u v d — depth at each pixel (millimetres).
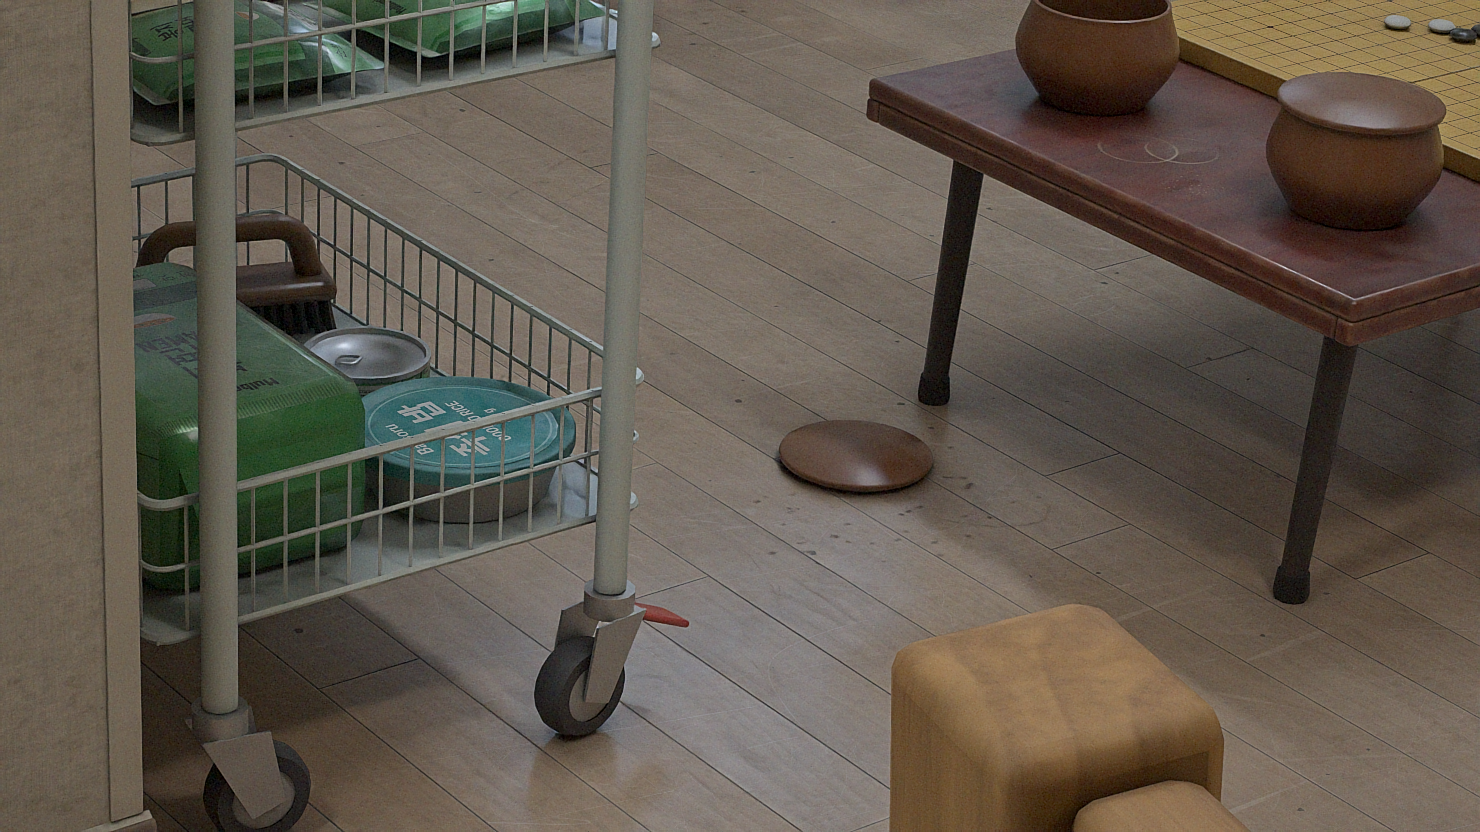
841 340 2700
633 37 1952
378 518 2080
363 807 2038
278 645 2209
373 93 1890
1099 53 2433
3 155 1693
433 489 2059
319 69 1854
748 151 3069
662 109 3155
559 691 2092
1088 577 2357
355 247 2818
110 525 1812
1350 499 2490
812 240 2886
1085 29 2433
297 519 1988
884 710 2176
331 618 2246
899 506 2440
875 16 3433
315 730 2116
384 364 2205
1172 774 405
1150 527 2432
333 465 1957
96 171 1727
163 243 2272
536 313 2163
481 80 1921
